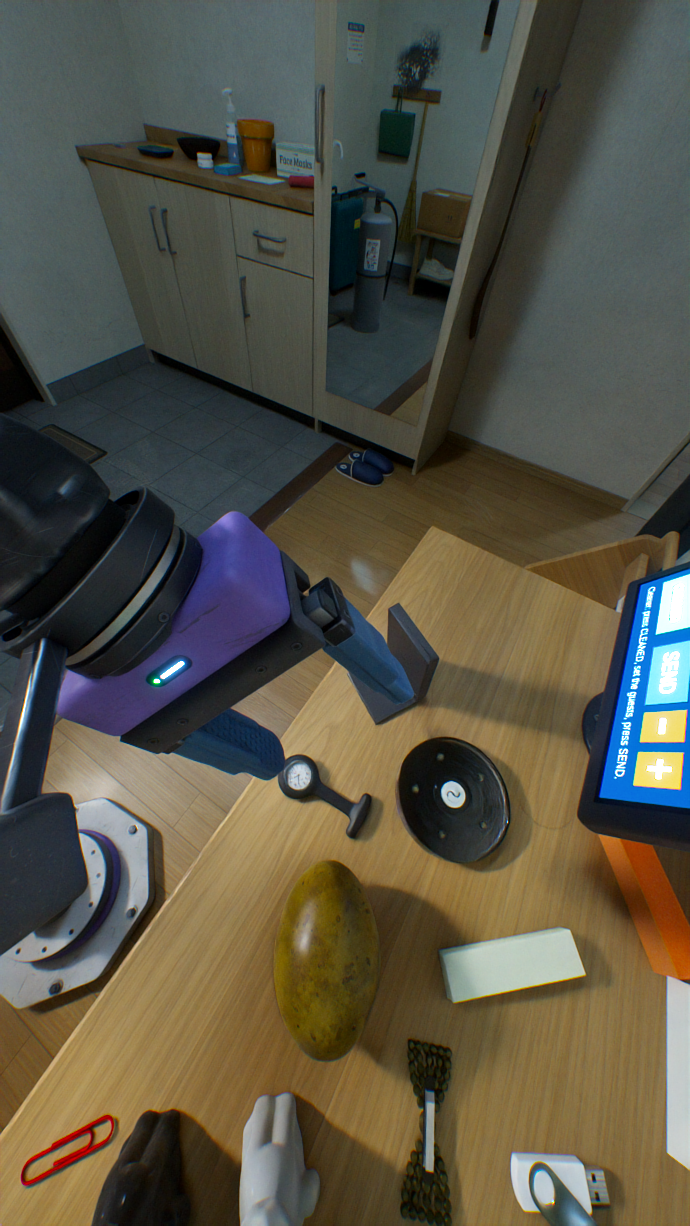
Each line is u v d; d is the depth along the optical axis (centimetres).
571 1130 24.3
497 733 38.5
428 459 197.8
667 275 127.0
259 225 147.2
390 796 34.7
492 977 27.1
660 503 188.7
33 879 7.9
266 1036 25.8
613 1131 24.4
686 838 22.2
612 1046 26.6
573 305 144.4
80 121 163.3
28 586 10.7
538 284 145.7
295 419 211.5
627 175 117.8
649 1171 23.6
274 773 22.4
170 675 13.9
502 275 149.6
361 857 31.9
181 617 12.7
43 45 145.4
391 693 19.7
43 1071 75.0
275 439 199.6
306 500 174.2
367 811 33.2
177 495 170.9
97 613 10.9
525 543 167.0
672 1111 24.8
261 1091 24.5
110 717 14.7
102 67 161.3
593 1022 27.2
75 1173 22.3
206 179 145.5
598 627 46.8
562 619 47.1
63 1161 22.5
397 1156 23.3
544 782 36.2
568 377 160.3
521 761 37.1
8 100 144.5
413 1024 26.6
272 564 14.9
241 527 14.6
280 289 159.9
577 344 151.5
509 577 50.5
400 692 19.8
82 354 205.3
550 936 28.6
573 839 33.6
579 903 31.0
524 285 148.1
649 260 126.9
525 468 195.5
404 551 159.9
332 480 183.4
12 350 185.3
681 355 138.0
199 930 28.7
